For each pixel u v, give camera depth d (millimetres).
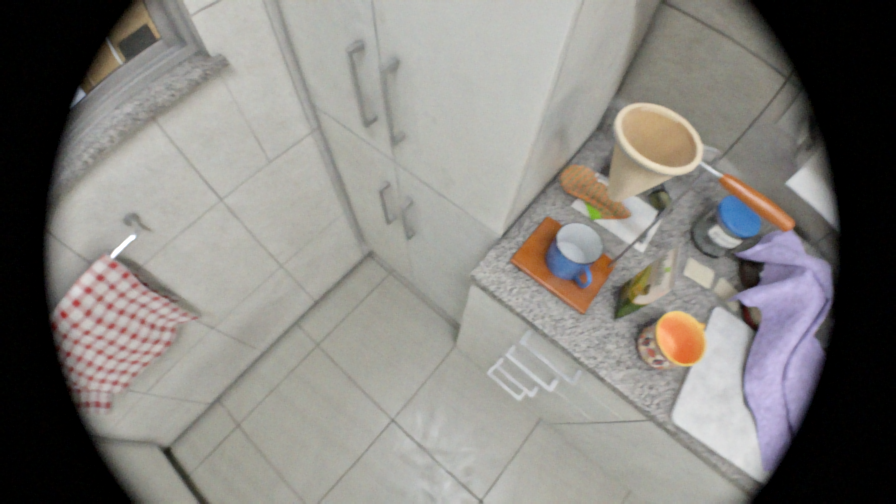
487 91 455
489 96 459
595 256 625
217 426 1302
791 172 606
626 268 686
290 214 1073
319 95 804
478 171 595
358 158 914
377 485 1233
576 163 809
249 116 758
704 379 575
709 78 614
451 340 1488
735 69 566
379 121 703
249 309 1189
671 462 701
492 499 1217
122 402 910
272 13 648
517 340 822
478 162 577
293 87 804
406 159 739
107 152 549
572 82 445
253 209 939
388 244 1299
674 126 397
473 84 462
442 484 1239
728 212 626
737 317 640
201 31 563
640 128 418
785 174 619
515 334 805
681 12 567
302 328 1500
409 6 434
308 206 1119
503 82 426
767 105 565
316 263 1360
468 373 1428
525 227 726
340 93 729
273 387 1383
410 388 1397
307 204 1109
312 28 620
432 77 506
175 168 686
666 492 878
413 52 494
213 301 1019
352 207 1278
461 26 406
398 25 473
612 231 725
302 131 912
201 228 833
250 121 768
